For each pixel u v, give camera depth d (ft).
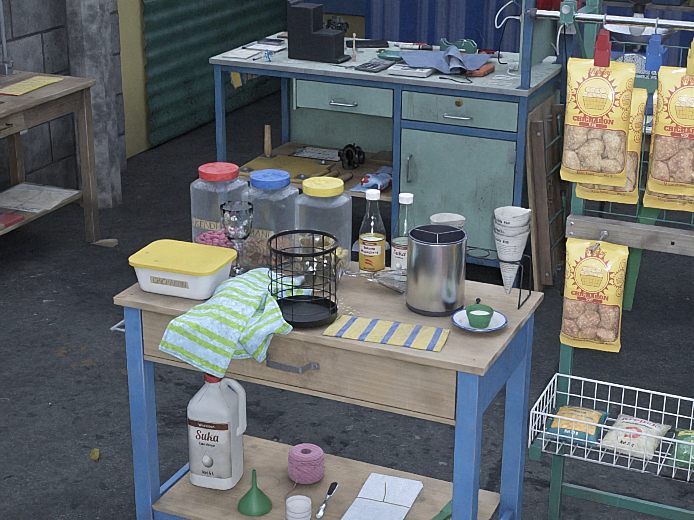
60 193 17.141
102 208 18.832
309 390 8.918
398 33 23.902
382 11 23.891
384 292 9.424
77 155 18.604
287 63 16.156
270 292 8.797
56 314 15.093
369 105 15.752
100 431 12.383
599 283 8.345
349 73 15.662
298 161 17.529
